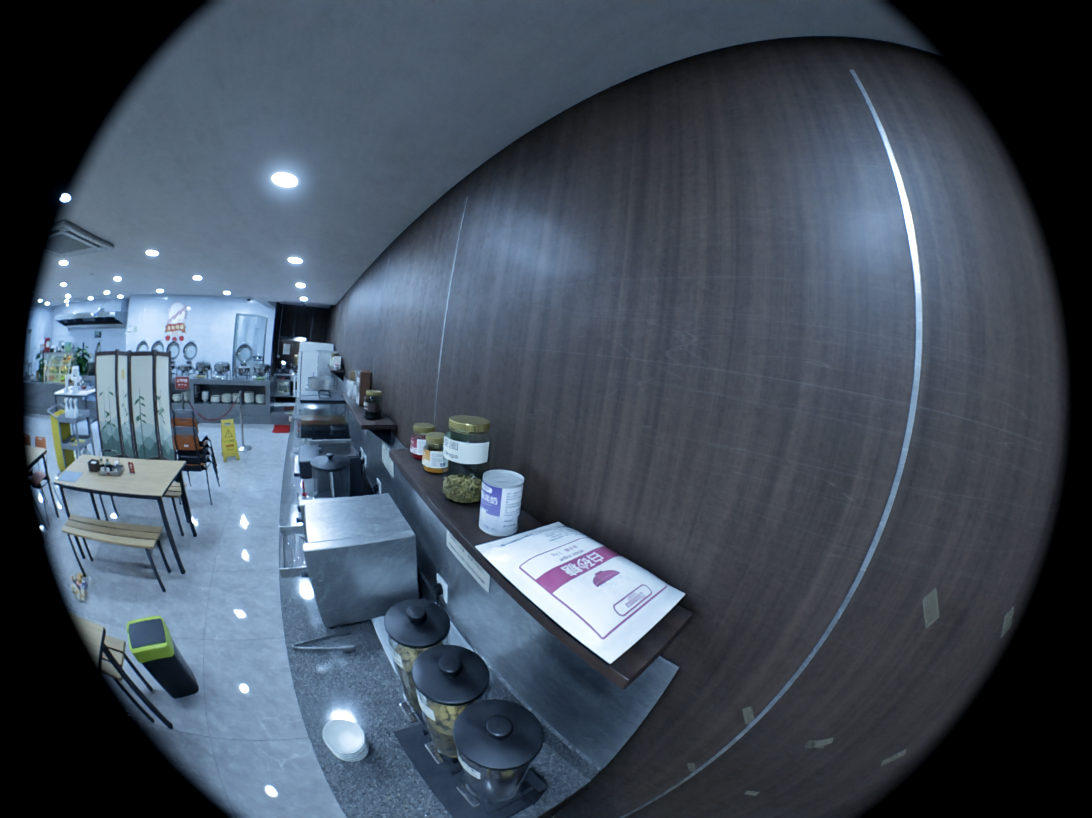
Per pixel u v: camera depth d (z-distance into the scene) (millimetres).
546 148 629
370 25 248
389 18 244
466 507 612
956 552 107
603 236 508
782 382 307
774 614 279
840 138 196
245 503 2421
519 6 262
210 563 1405
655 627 331
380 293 1822
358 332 2449
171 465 1383
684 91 356
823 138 215
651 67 388
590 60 401
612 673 262
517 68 442
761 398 327
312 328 7662
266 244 1540
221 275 2239
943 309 144
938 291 146
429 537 1058
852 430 241
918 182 128
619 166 476
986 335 94
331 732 360
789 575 276
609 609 319
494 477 553
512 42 362
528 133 688
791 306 295
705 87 326
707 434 378
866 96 131
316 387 2596
